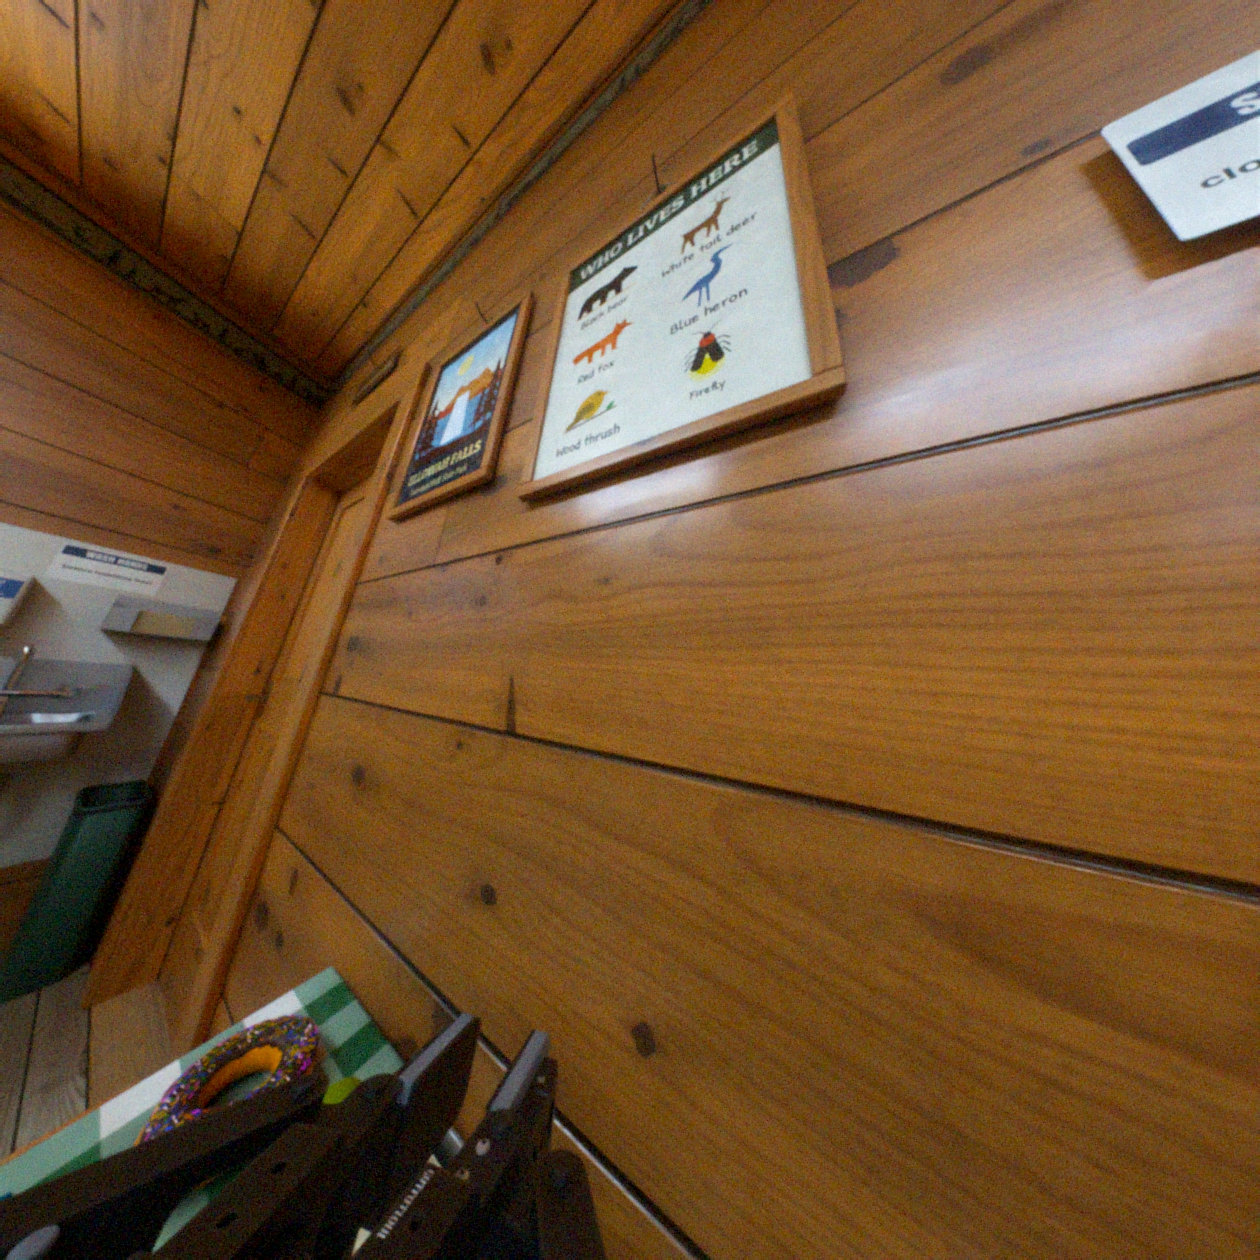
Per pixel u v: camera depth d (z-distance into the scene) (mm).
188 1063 265
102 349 1186
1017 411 204
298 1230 52
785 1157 164
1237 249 174
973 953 153
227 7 804
